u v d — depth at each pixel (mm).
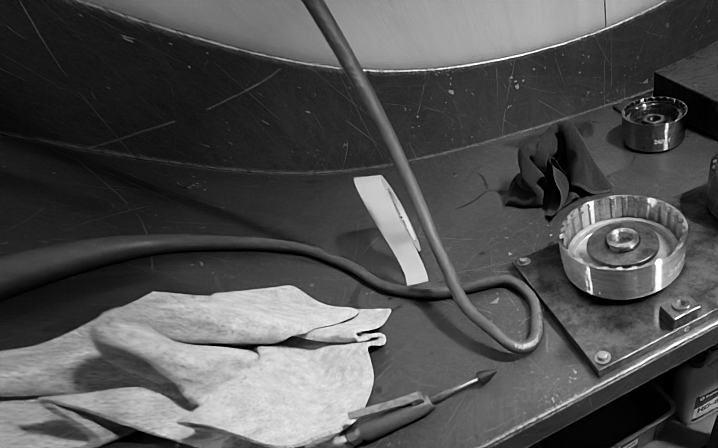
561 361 445
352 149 716
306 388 423
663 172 695
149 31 632
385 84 692
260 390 378
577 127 827
